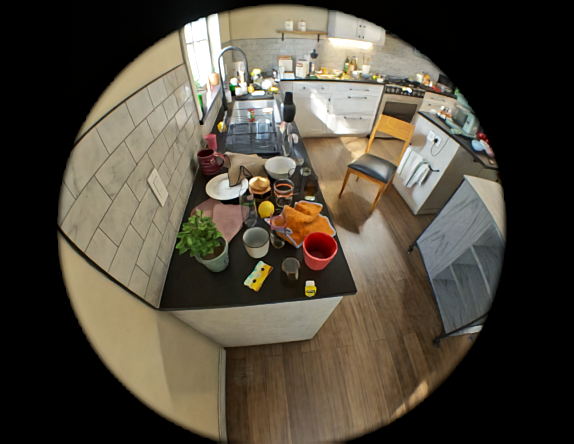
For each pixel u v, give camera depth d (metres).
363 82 2.547
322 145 3.086
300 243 0.717
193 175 0.969
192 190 0.918
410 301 1.475
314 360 1.228
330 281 0.626
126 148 0.461
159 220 0.623
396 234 1.920
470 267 1.187
